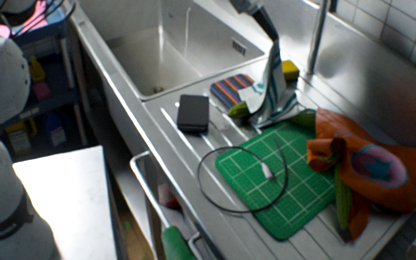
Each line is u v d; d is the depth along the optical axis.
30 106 1.254
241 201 0.677
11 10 0.564
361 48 0.841
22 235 0.492
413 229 0.861
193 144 0.788
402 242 0.910
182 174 0.716
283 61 0.998
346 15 0.871
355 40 0.850
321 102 0.935
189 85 0.956
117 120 1.292
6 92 0.349
